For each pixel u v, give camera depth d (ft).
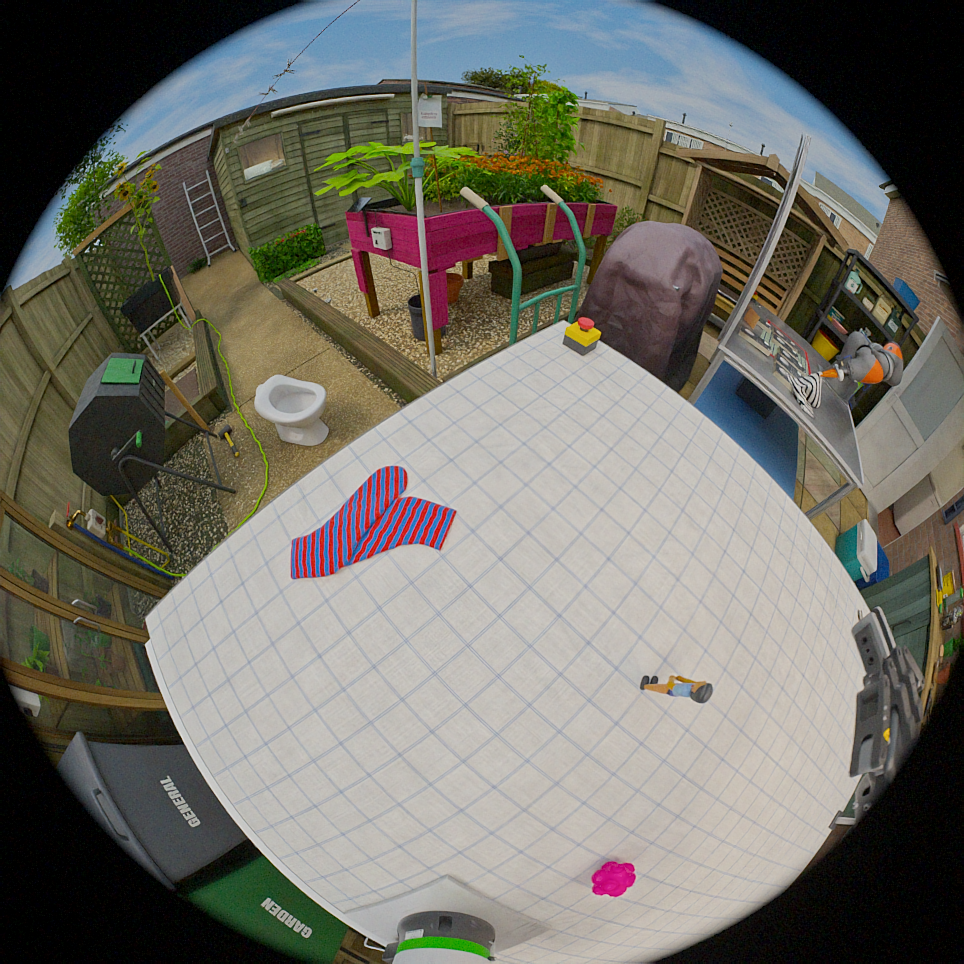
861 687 0.757
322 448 5.292
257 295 9.338
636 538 1.586
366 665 1.239
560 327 2.594
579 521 1.637
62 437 2.549
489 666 1.263
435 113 2.616
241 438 5.429
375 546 1.511
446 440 1.892
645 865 0.565
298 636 1.277
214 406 5.580
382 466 1.790
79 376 3.457
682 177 6.012
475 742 1.073
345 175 3.489
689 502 1.703
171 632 1.154
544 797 0.911
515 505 1.680
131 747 0.795
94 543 2.089
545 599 1.426
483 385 2.147
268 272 9.707
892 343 1.335
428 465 1.799
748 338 3.481
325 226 10.959
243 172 5.905
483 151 10.203
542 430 1.949
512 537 1.588
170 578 3.719
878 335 3.388
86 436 1.864
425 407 2.030
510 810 0.878
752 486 1.776
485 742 1.073
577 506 1.683
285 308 8.331
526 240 5.101
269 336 7.430
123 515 4.318
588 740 1.060
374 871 0.610
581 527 1.619
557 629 1.350
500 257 4.973
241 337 7.593
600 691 1.186
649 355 4.663
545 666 1.261
